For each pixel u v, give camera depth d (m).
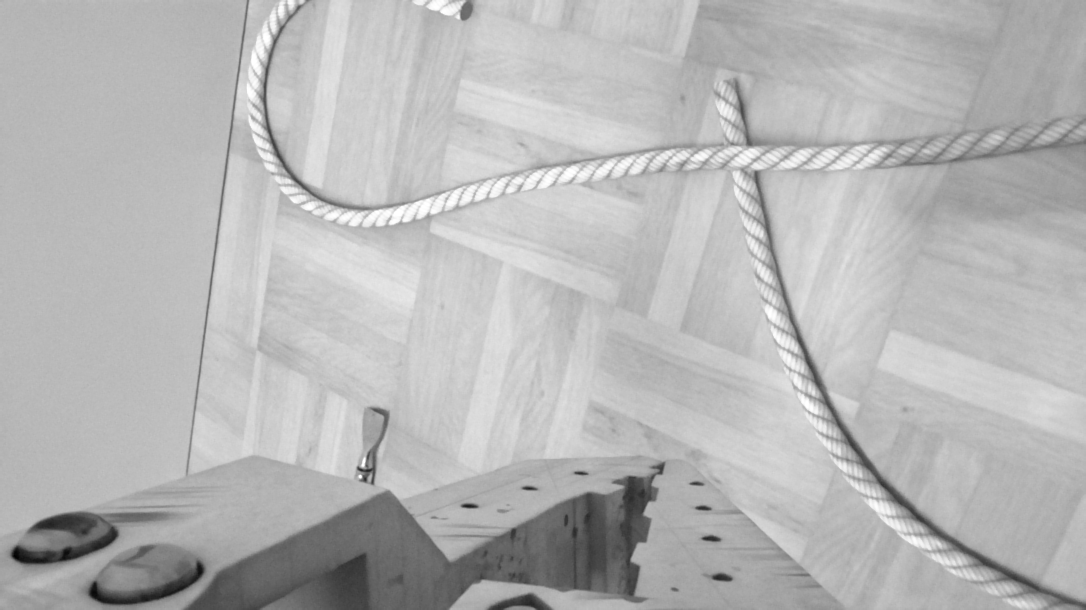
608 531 0.097
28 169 0.288
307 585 0.068
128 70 0.306
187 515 0.060
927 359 0.220
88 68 0.293
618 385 0.270
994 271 0.209
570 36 0.264
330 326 0.336
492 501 0.092
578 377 0.278
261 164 0.346
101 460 0.355
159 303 0.353
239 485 0.066
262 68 0.333
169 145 0.331
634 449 0.270
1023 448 0.211
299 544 0.057
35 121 0.284
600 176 0.257
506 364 0.292
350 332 0.331
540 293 0.281
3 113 0.275
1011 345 0.209
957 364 0.216
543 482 0.101
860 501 0.234
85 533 0.055
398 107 0.304
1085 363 0.201
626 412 0.270
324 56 0.320
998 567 0.217
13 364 0.308
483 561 0.078
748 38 0.235
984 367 0.213
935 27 0.210
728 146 0.231
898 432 0.226
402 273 0.313
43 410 0.324
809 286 0.234
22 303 0.302
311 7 0.320
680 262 0.254
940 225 0.215
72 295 0.318
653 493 0.102
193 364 0.380
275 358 0.356
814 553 0.243
